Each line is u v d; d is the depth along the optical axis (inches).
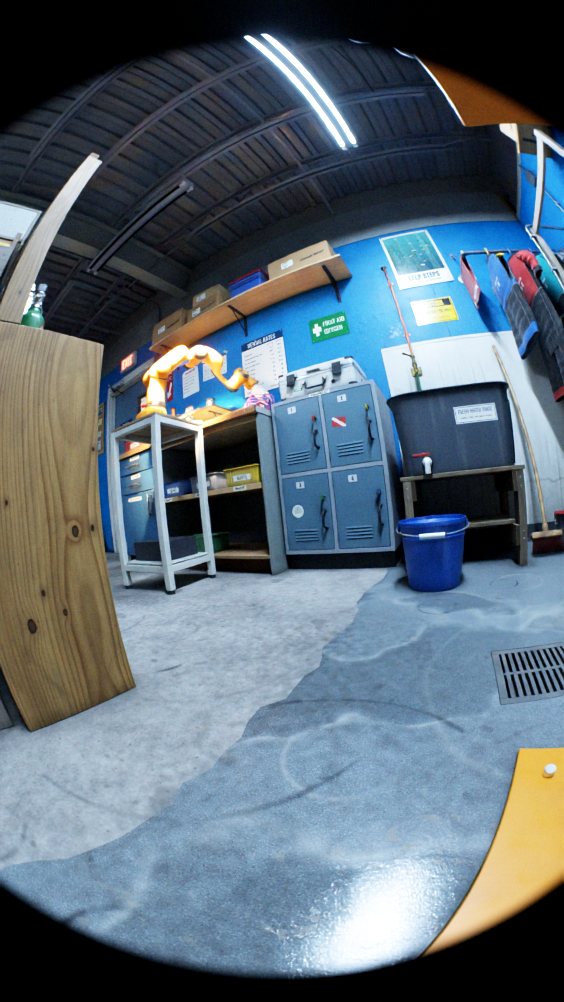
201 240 88.67
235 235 89.05
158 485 53.30
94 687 17.93
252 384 83.47
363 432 57.59
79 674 17.14
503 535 50.28
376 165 49.79
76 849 4.16
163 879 4.13
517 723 10.48
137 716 17.09
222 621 38.35
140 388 125.70
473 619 26.63
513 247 44.11
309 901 3.50
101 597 20.42
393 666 21.92
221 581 62.38
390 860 5.01
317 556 65.28
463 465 44.98
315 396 62.33
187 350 67.58
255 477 65.85
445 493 65.42
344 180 60.41
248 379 83.19
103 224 61.36
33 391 15.96
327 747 13.76
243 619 38.65
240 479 67.67
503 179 32.49
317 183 62.08
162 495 54.04
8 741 9.79
